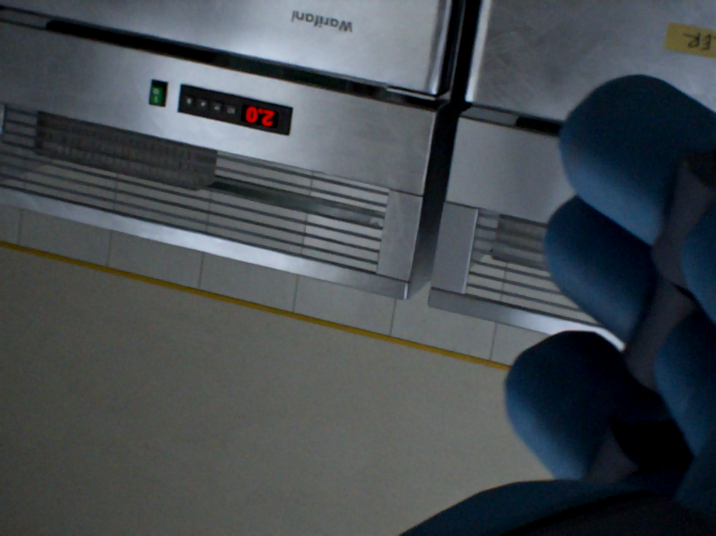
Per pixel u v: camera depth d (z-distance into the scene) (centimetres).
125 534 393.8
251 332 373.6
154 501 389.7
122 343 383.6
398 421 367.8
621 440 19.8
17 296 389.0
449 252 261.6
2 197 282.4
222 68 266.2
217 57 278.5
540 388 20.5
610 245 19.9
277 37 262.5
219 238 272.5
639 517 12.4
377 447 370.6
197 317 376.7
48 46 274.2
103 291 382.2
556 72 251.0
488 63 253.7
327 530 378.3
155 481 388.5
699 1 242.8
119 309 382.0
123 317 382.1
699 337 18.9
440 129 261.8
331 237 362.6
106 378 386.7
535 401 20.6
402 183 261.5
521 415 20.7
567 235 20.2
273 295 369.4
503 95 254.0
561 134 19.2
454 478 366.8
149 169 283.8
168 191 273.7
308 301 367.2
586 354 20.6
